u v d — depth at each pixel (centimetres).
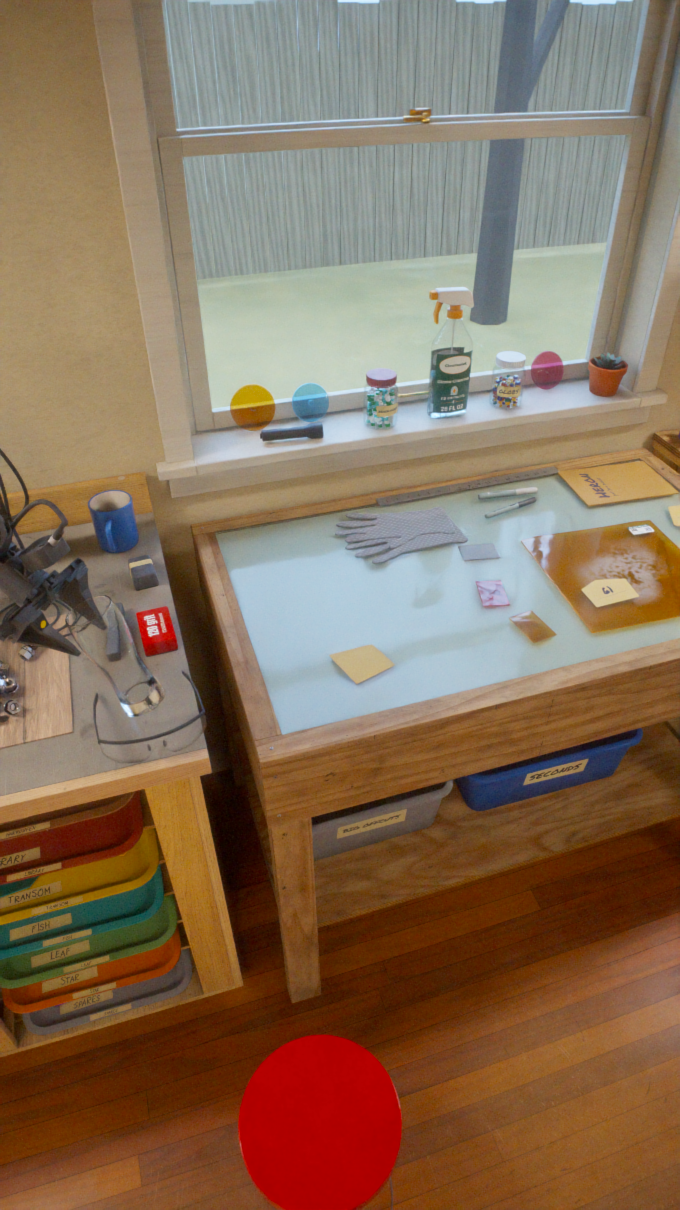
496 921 182.5
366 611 140.6
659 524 162.6
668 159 153.5
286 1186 117.9
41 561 91.8
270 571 150.4
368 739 116.8
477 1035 162.2
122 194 122.6
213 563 151.4
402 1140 146.9
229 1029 163.6
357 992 169.7
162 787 115.4
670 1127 147.6
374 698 123.5
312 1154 121.4
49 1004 144.3
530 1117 149.6
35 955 142.8
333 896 162.5
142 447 152.3
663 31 144.1
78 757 108.3
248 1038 162.1
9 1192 139.8
